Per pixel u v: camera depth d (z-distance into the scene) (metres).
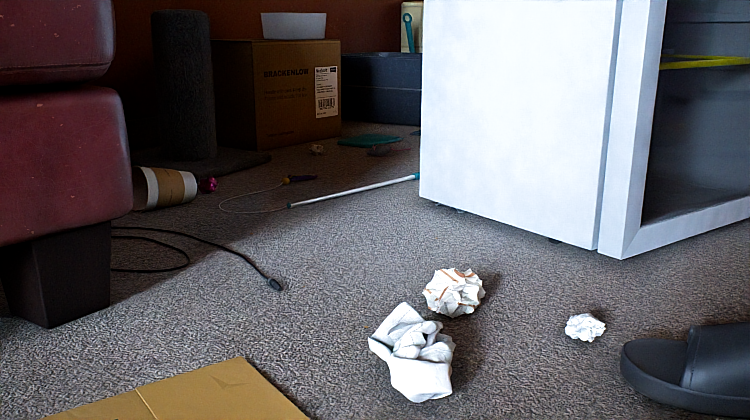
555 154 1.016
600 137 0.946
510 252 1.033
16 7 0.632
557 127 1.005
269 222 1.185
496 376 0.668
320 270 0.954
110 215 0.774
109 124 0.751
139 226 1.160
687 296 0.867
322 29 2.466
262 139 1.842
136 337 0.749
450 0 1.146
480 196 1.162
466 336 0.753
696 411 0.604
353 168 1.634
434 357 0.624
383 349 0.663
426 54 1.218
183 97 1.543
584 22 0.938
